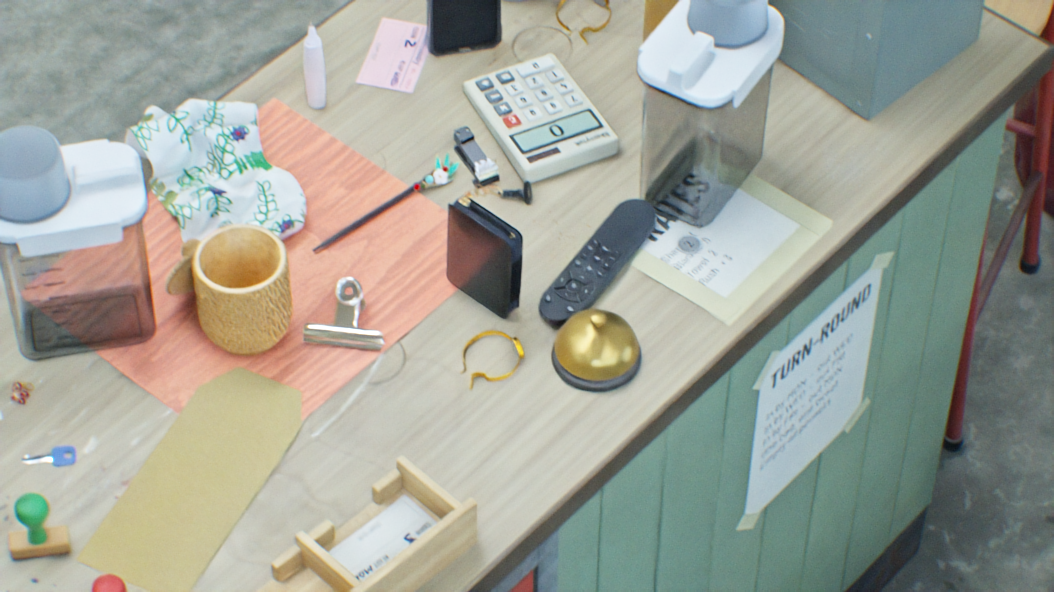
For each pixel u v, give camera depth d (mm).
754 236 2715
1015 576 3573
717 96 2572
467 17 2854
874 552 3431
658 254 2698
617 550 2747
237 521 2484
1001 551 3599
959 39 2862
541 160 2746
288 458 2534
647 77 2592
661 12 2761
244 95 2839
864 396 3089
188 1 4270
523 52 2883
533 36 2899
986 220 3104
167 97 4133
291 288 2666
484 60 2875
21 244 2458
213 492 2504
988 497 3656
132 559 2455
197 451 2534
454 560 2461
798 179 2768
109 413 2566
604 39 2897
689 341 2628
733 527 2978
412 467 2478
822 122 2820
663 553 2852
